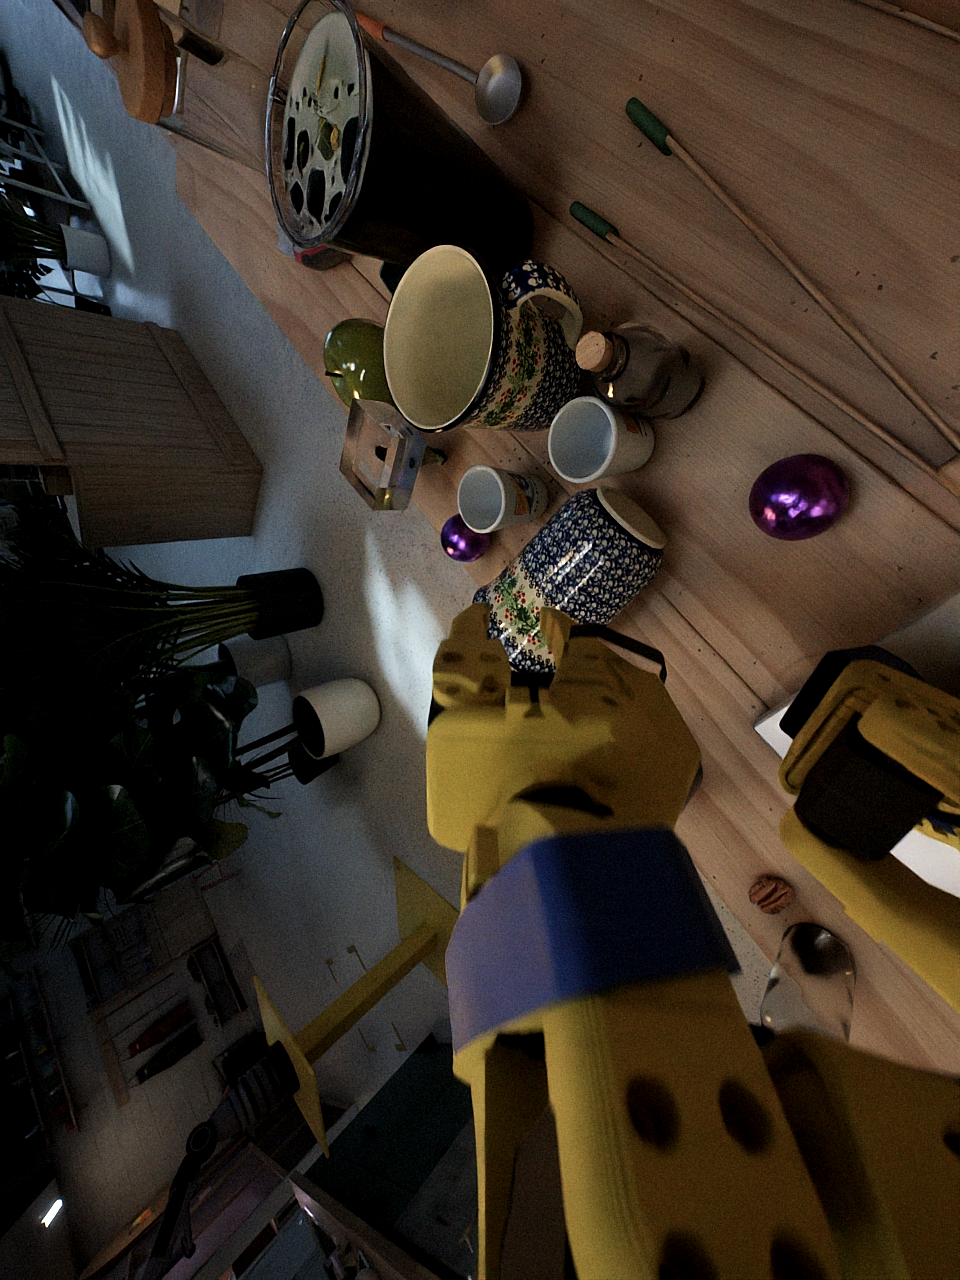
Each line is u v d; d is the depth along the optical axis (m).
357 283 0.446
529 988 0.057
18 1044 6.135
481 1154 0.071
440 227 0.261
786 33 0.211
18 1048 5.992
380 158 0.215
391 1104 2.301
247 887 5.397
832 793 0.139
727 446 0.264
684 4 0.233
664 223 0.261
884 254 0.206
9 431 2.016
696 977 0.056
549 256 0.310
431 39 0.334
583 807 0.097
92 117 3.432
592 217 0.271
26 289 3.622
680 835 0.339
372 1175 1.822
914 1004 0.261
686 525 0.289
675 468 0.286
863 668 0.161
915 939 0.123
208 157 0.587
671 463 0.287
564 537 0.266
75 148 3.868
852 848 0.139
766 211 0.230
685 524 0.289
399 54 0.356
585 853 0.061
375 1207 1.618
